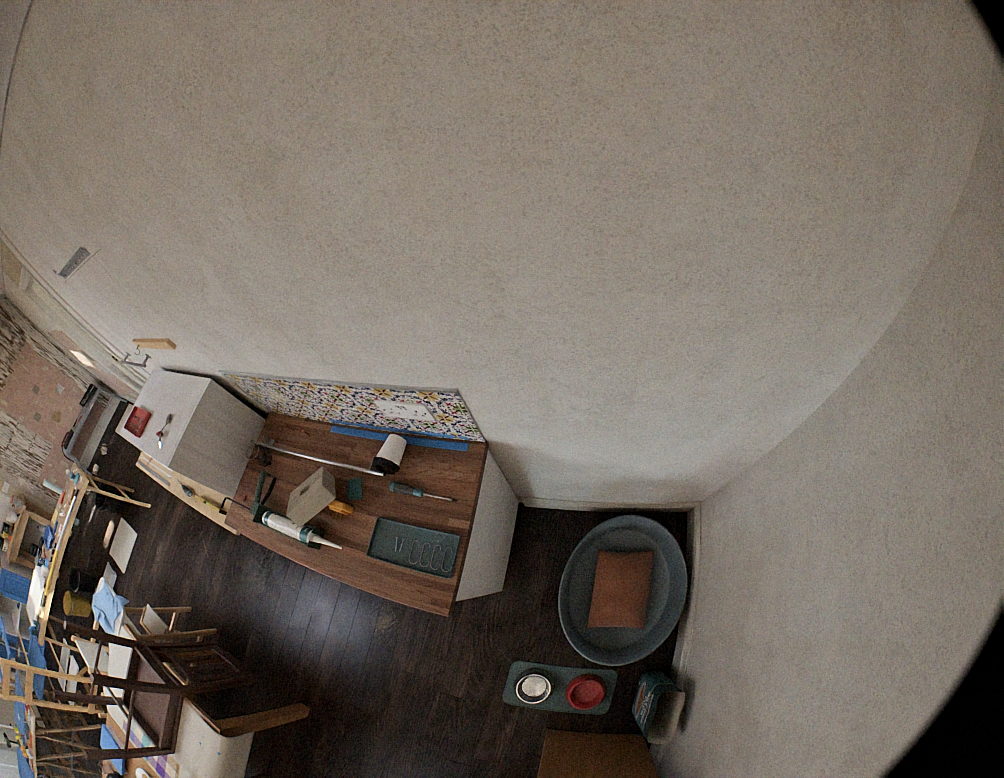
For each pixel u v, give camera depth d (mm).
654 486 1068
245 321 750
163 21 222
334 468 1064
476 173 350
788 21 111
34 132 347
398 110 308
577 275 426
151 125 349
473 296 508
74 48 222
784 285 319
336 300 596
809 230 249
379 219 432
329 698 1154
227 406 1186
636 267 388
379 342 675
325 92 301
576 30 206
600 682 905
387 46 254
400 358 705
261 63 277
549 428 817
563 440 861
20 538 1711
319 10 228
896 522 163
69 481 1874
